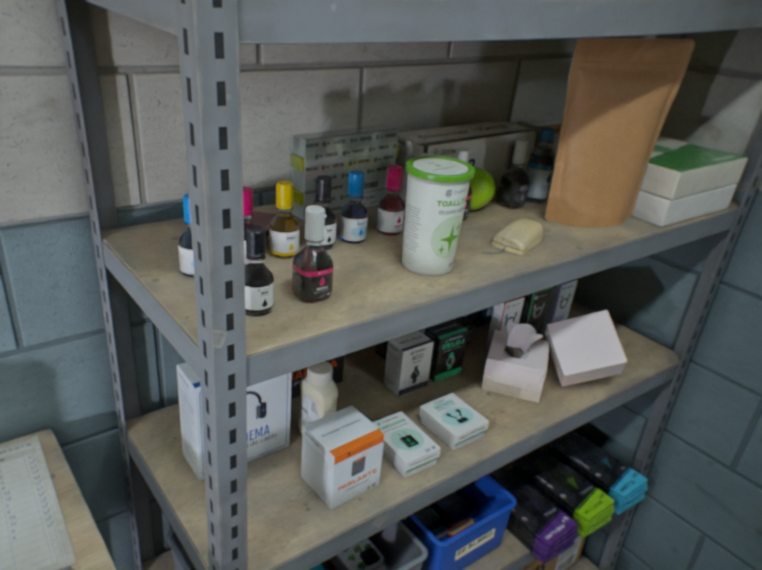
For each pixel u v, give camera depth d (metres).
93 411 1.107
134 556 1.292
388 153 1.118
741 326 1.381
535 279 0.972
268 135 1.076
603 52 1.025
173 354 1.151
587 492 1.503
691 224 1.191
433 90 1.244
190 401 0.970
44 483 0.960
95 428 1.124
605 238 1.090
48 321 0.994
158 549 1.337
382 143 1.100
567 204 1.122
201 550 0.912
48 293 0.976
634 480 1.551
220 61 0.546
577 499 1.481
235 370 0.698
